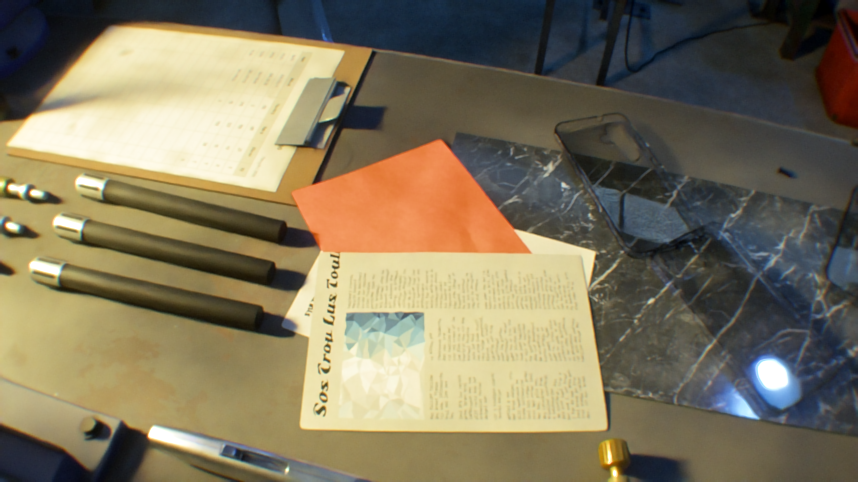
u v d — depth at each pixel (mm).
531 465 412
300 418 431
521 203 550
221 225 520
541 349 462
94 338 466
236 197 555
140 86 646
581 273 504
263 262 489
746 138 611
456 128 610
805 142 610
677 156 592
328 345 465
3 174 573
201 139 595
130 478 401
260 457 386
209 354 460
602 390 442
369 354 460
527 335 468
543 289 493
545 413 433
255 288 496
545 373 450
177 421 428
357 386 445
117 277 479
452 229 530
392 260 511
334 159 583
